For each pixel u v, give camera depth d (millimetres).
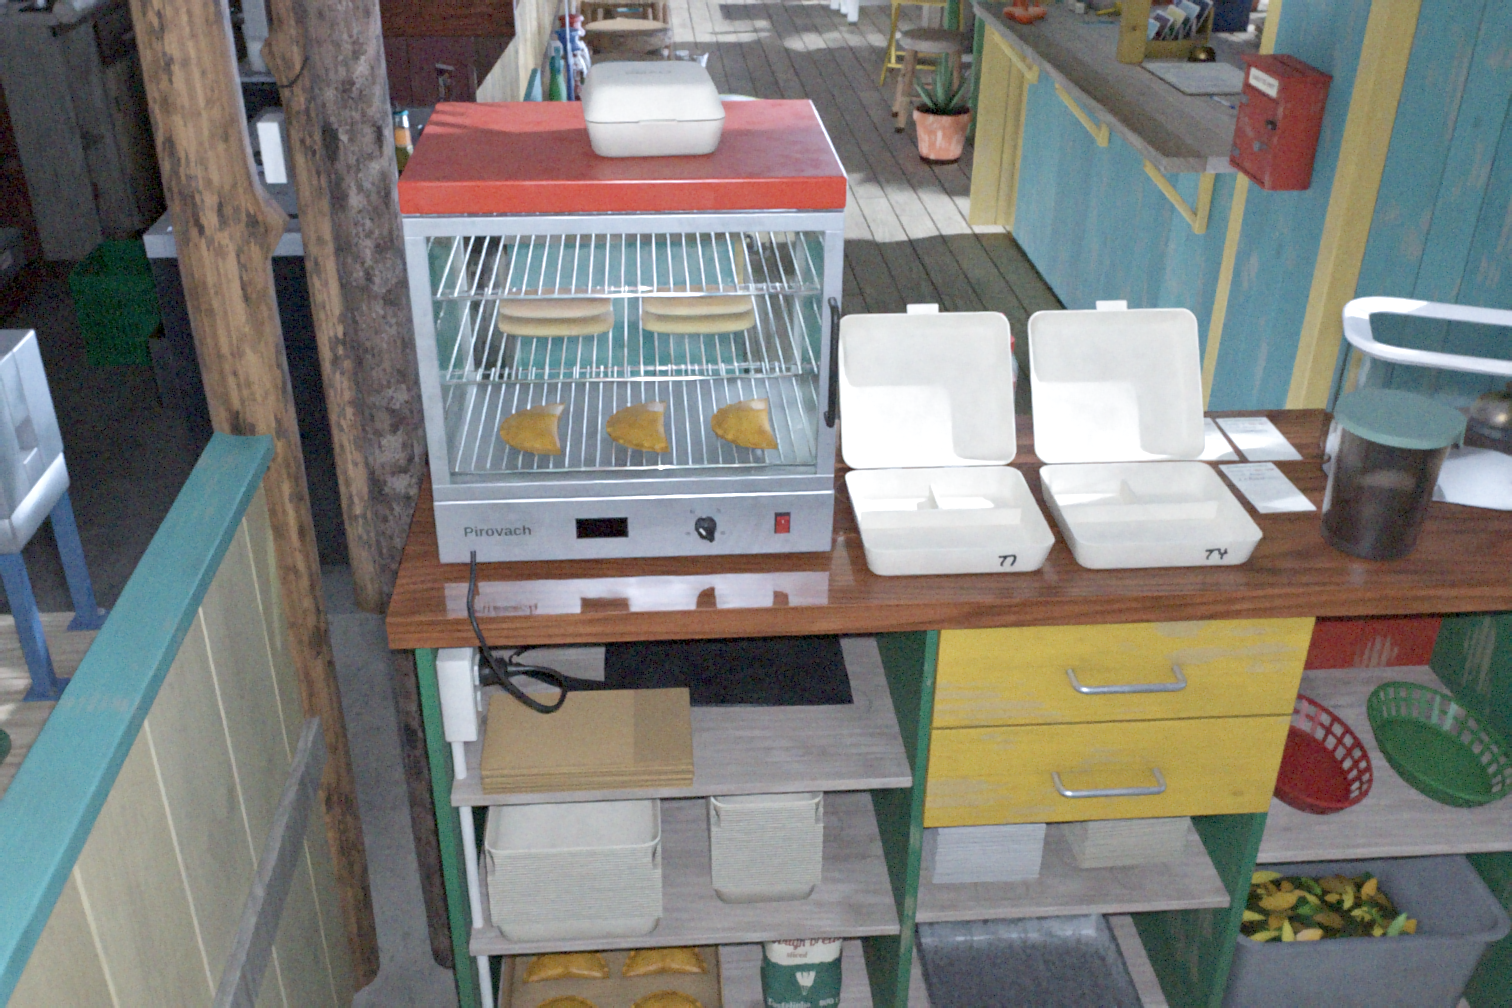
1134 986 2161
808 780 1782
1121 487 1809
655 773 1753
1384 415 1643
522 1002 2179
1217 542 1645
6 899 1089
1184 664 1697
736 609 1585
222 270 1691
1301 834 1937
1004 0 5336
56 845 1142
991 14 5051
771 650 2013
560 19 3669
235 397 1767
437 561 1665
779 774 1792
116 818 1303
